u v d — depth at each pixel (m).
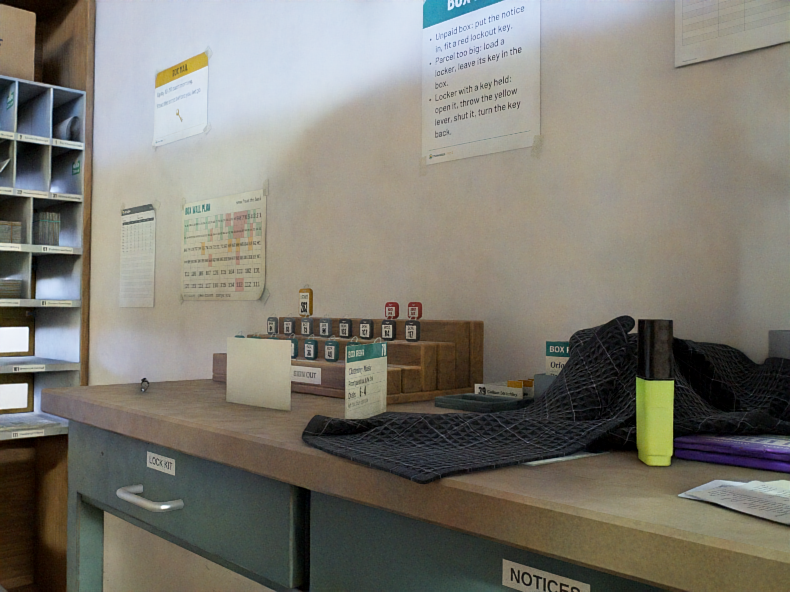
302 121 1.616
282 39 1.675
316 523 0.691
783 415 0.761
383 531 0.628
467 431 0.673
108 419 0.954
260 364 0.946
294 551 0.722
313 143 1.587
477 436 0.668
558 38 1.157
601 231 1.098
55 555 2.491
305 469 0.664
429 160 1.344
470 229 1.275
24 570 2.610
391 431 0.677
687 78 1.009
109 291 2.290
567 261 1.138
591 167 1.112
